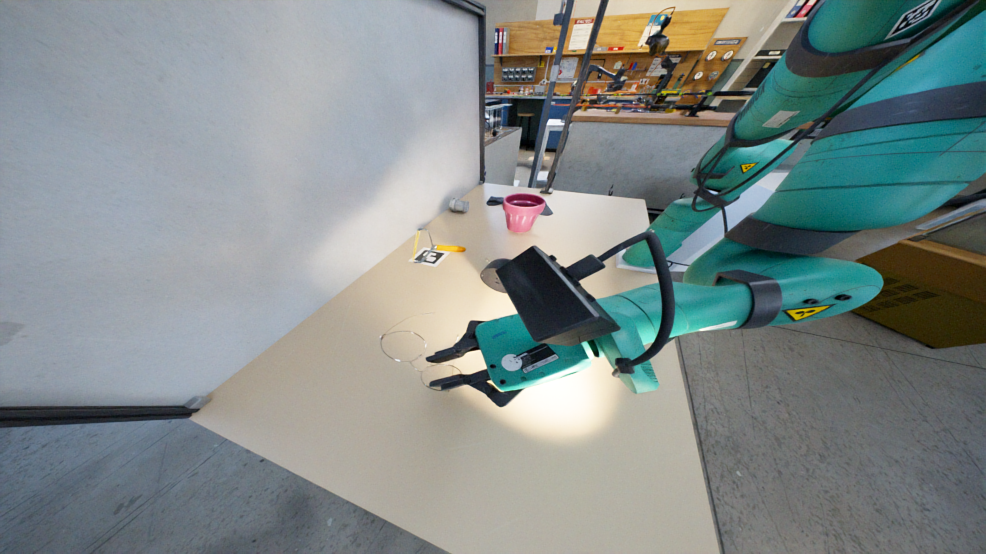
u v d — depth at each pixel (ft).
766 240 0.524
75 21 0.591
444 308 1.643
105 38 0.633
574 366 0.595
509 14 10.303
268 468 2.608
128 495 2.446
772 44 8.891
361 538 2.207
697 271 0.675
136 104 0.711
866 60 0.545
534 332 0.309
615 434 1.058
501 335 0.715
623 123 5.333
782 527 2.245
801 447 2.726
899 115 0.348
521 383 0.613
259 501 2.405
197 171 0.877
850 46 0.532
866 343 3.774
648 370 0.473
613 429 1.073
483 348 0.719
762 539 2.187
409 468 0.971
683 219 1.451
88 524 2.288
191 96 0.799
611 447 1.021
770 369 3.450
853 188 0.402
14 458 2.692
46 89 0.590
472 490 0.918
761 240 0.530
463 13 1.847
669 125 5.115
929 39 0.525
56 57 0.587
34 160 0.609
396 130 1.678
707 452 2.695
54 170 0.637
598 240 2.312
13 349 0.681
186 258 0.939
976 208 5.738
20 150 0.590
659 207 6.806
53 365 0.752
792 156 7.761
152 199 0.807
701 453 2.688
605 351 0.561
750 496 2.411
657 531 0.832
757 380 3.327
